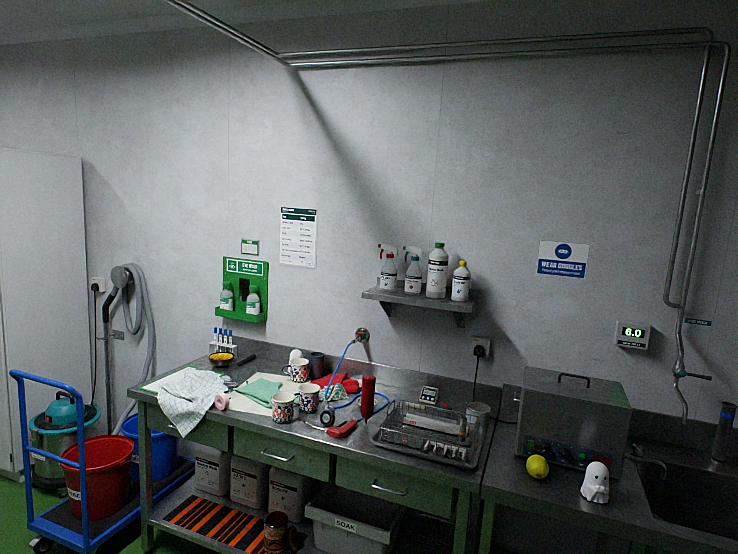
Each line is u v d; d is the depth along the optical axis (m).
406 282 2.094
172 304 2.783
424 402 2.142
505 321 2.080
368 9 2.109
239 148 2.462
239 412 1.940
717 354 1.802
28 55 2.935
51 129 2.951
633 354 1.909
